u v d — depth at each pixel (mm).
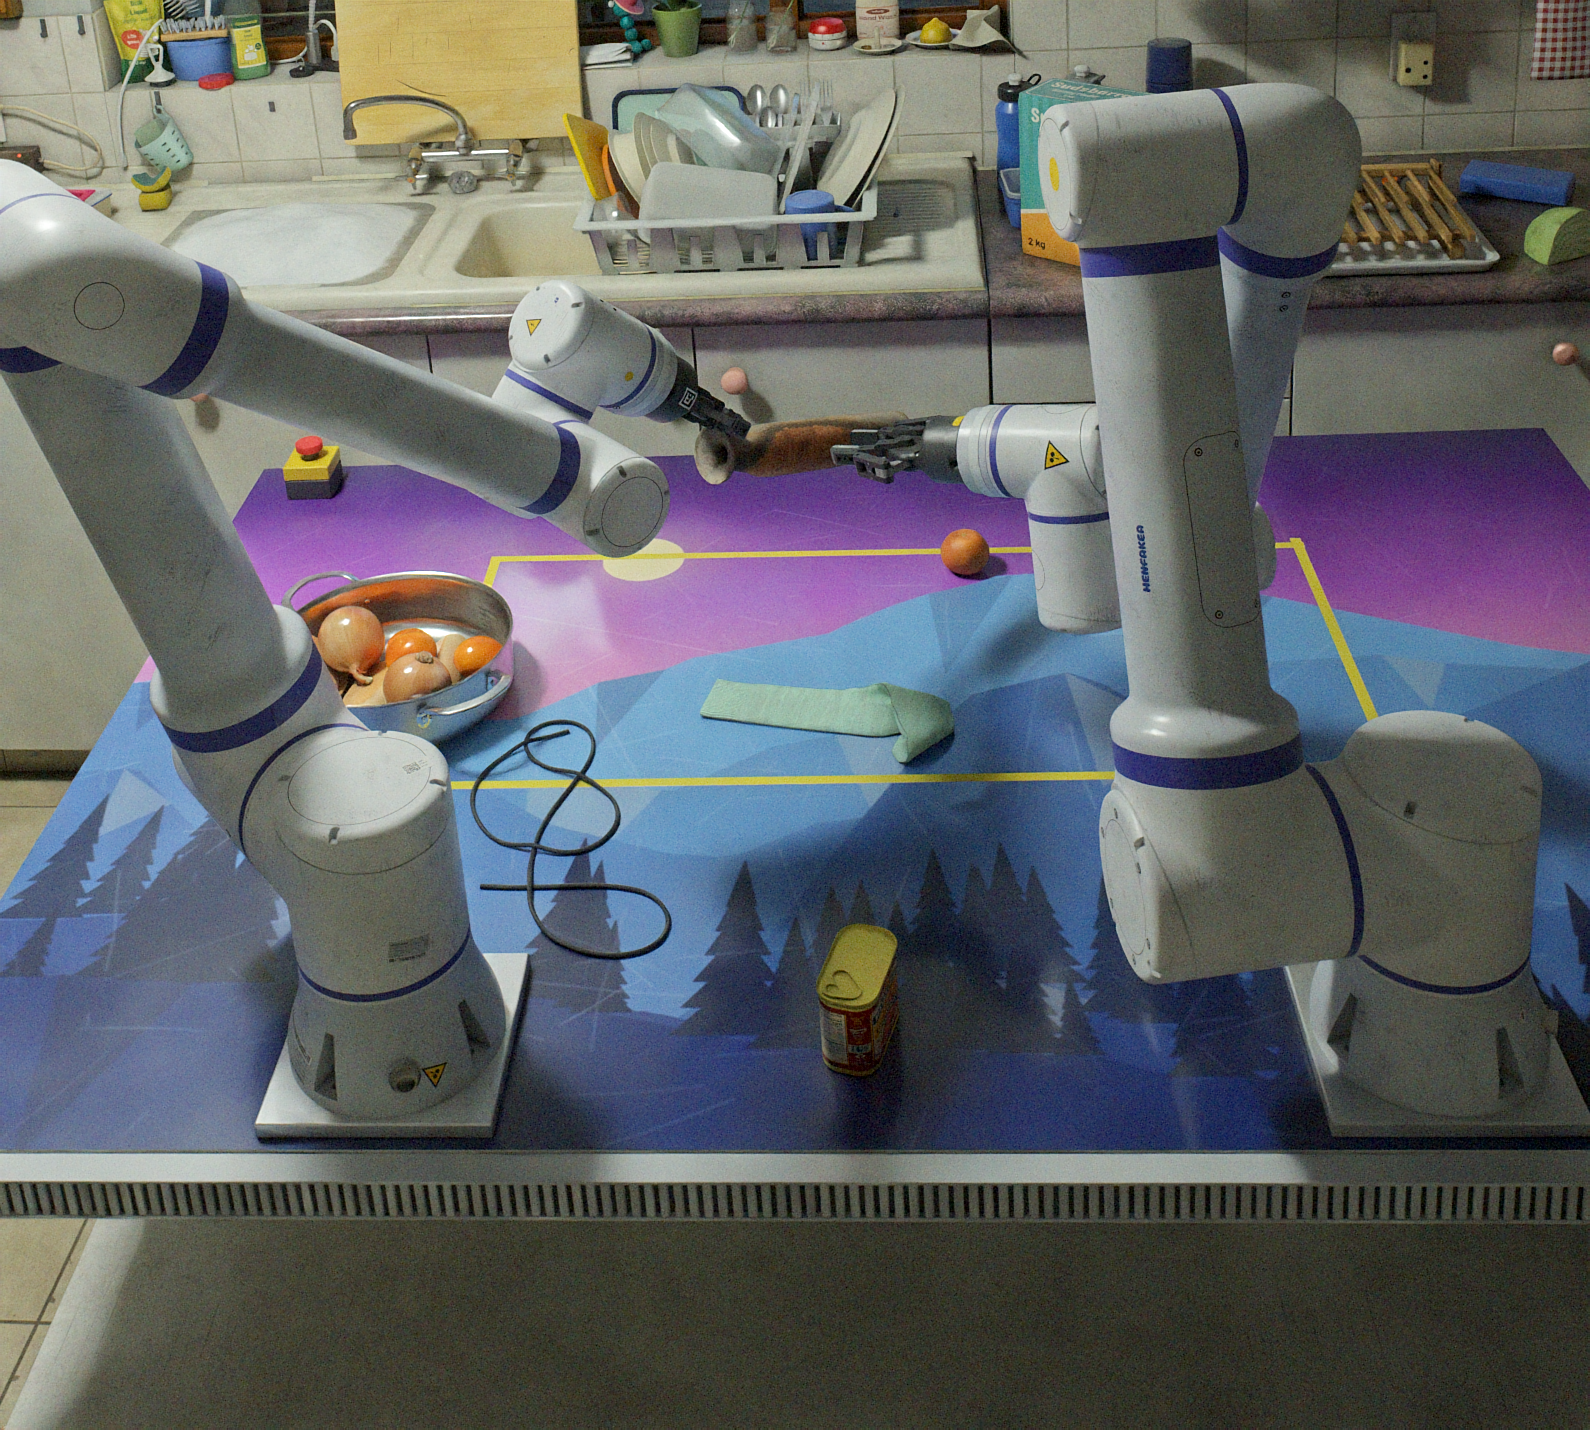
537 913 1968
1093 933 1884
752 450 2184
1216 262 1627
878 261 3028
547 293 1961
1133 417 1611
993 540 2607
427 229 3312
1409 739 1661
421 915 1687
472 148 3452
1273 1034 1745
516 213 3410
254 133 3574
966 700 2264
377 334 3016
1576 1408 1881
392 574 2470
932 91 3427
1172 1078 1706
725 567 2590
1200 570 1592
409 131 3498
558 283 1959
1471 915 1584
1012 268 3008
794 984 1847
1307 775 1621
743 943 1905
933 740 2174
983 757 2160
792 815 2087
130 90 3575
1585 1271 2022
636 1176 1650
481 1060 1745
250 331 1573
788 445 2211
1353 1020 1694
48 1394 2014
